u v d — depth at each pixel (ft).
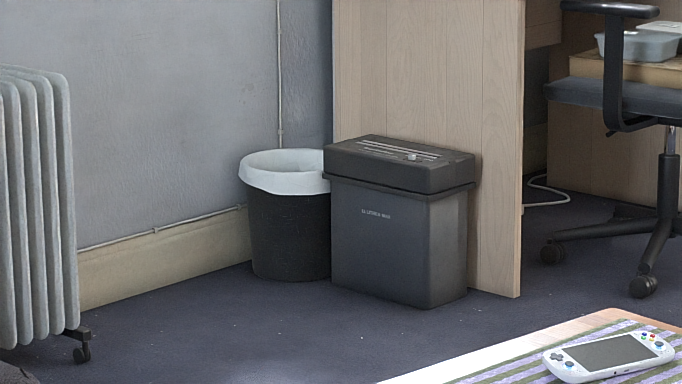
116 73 12.951
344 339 12.403
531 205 15.737
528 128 16.851
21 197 11.305
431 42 13.308
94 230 13.048
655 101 12.973
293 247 13.579
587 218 15.376
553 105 16.251
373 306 13.101
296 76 14.372
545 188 16.317
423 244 12.868
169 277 13.641
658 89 13.160
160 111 13.335
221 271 13.972
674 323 12.674
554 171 16.391
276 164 14.113
